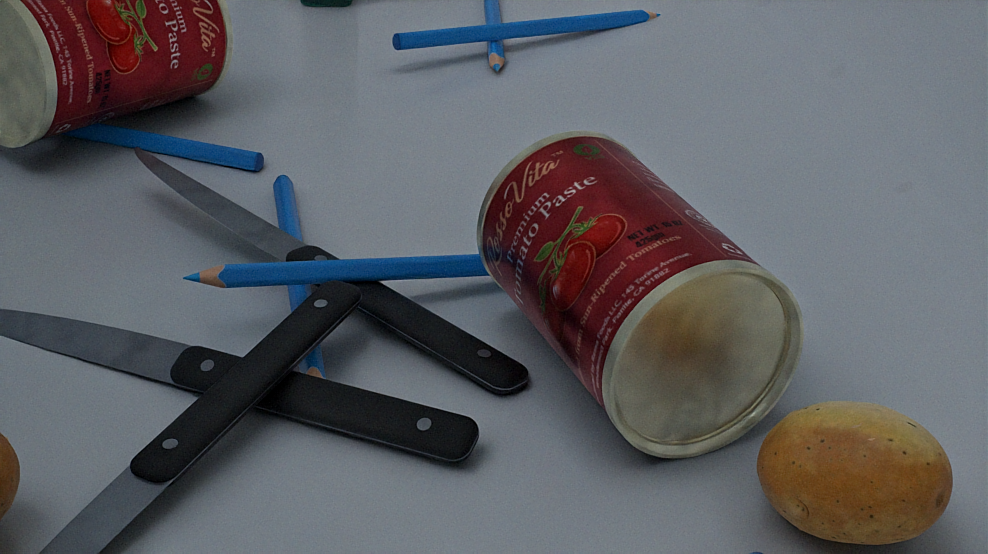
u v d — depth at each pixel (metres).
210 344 0.569
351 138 0.731
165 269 0.617
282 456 0.509
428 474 0.501
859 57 0.751
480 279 0.614
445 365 0.559
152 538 0.471
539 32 0.832
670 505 0.488
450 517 0.482
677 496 0.492
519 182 0.551
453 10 0.885
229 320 0.584
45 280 0.607
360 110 0.760
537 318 0.532
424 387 0.546
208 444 0.493
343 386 0.524
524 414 0.532
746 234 0.646
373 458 0.508
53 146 0.716
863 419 0.448
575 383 0.549
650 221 0.504
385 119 0.751
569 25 0.841
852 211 0.657
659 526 0.479
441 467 0.504
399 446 0.507
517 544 0.470
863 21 0.759
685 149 0.720
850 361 0.560
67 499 0.487
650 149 0.721
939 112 0.673
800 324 0.501
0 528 0.474
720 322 0.491
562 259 0.514
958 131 0.655
